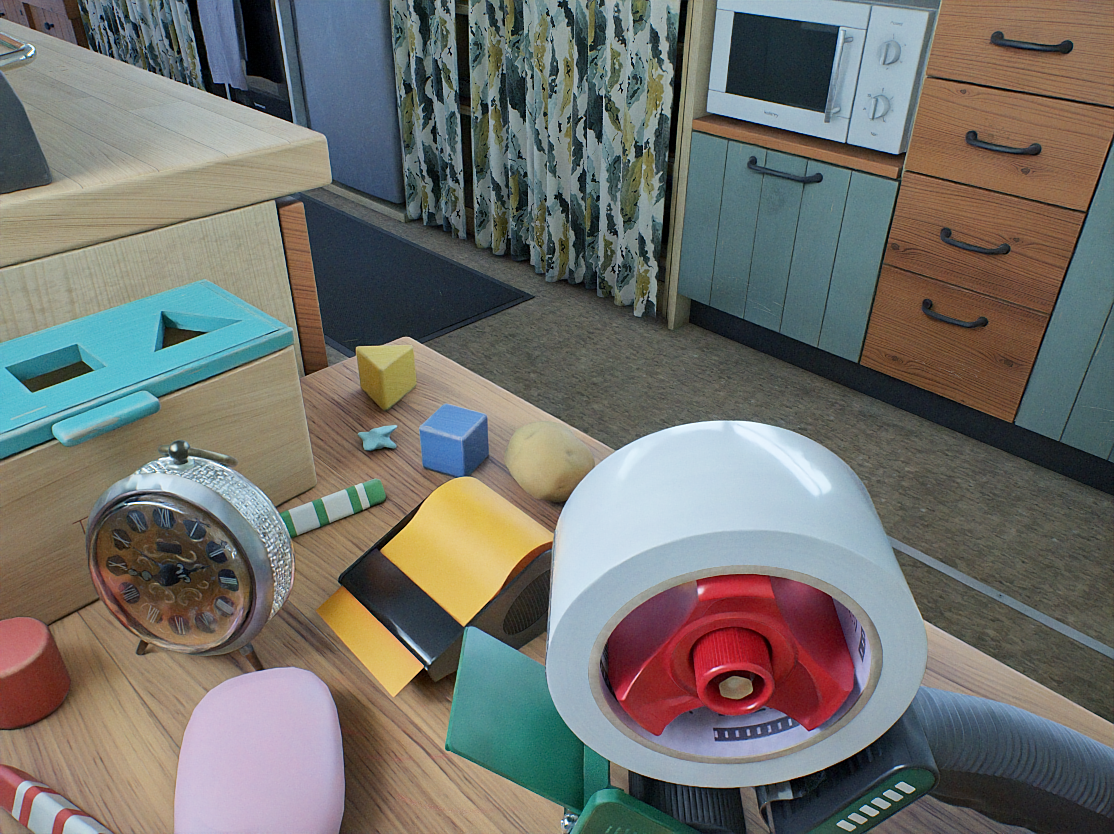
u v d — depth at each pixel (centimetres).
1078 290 152.3
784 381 203.1
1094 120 140.9
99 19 366.5
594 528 22.8
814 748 24.4
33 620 34.3
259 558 32.7
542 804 31.2
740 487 21.5
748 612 22.3
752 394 198.0
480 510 37.7
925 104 158.6
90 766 32.3
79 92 61.6
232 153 49.9
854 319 185.7
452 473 47.3
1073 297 153.4
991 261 161.0
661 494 22.0
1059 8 138.5
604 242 224.9
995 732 26.6
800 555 20.6
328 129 291.9
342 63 271.4
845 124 173.8
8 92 41.8
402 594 36.1
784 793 27.0
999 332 164.9
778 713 25.5
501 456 49.2
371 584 36.8
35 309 45.4
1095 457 167.6
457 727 25.6
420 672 36.2
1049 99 144.3
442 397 54.5
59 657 34.5
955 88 153.9
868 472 173.4
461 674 27.1
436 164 267.0
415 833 30.3
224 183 50.0
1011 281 159.8
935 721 26.6
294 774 29.2
